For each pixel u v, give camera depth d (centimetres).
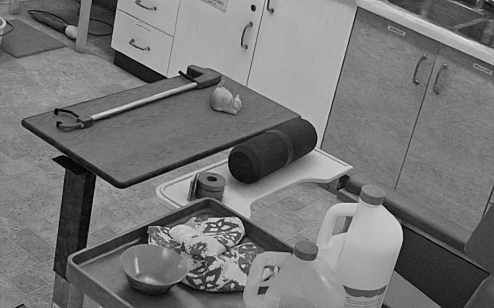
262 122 273.7
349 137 390.9
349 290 167.1
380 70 373.2
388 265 166.5
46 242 326.7
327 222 170.8
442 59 354.6
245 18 409.7
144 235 193.1
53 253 321.8
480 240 181.8
